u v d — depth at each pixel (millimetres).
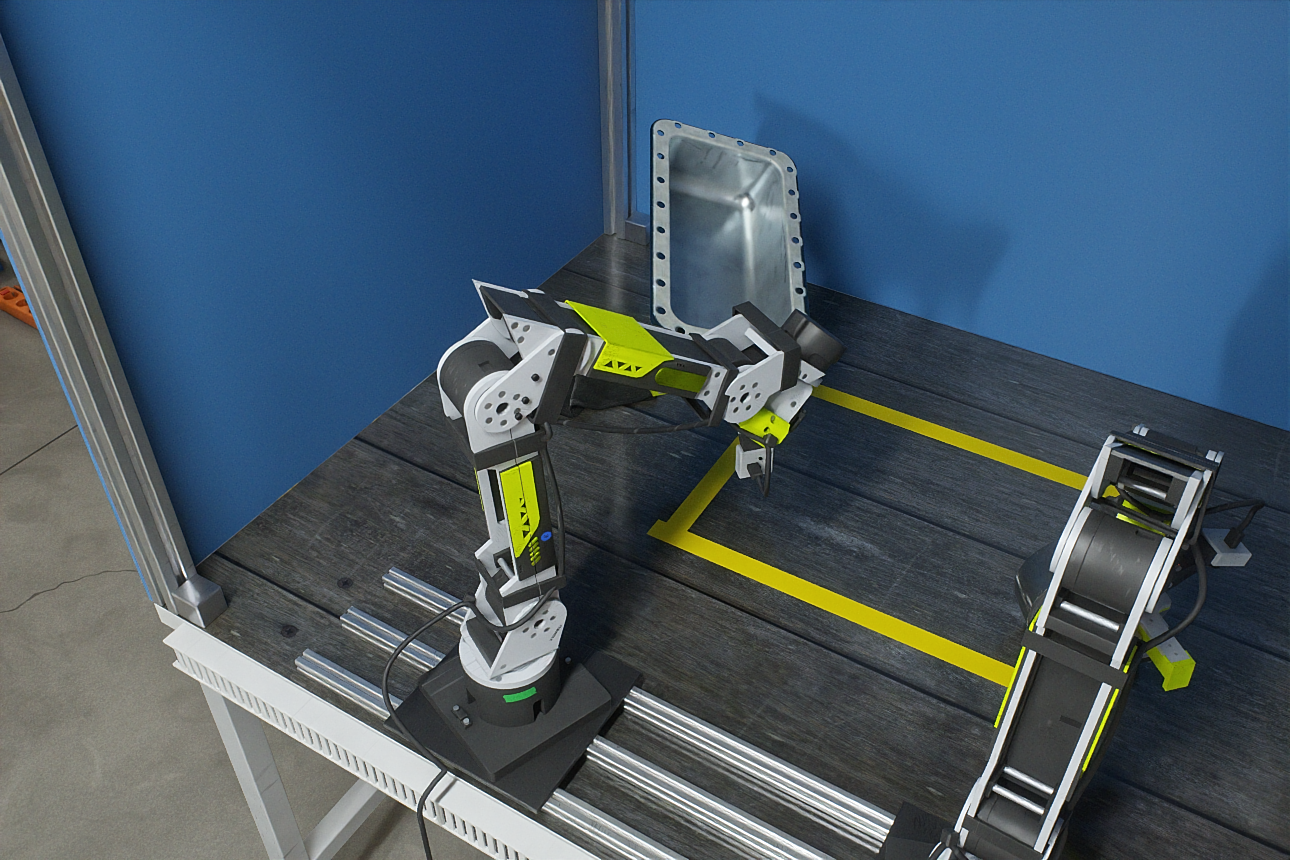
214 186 1184
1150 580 742
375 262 1441
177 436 1254
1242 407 1537
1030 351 1659
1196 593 1308
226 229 1216
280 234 1286
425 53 1391
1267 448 1496
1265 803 1105
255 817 1588
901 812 1070
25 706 2176
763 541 1373
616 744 1137
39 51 975
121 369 1110
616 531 1387
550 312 908
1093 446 1501
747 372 1024
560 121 1693
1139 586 745
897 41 1508
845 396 1582
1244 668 1227
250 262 1261
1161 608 1061
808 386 1097
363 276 1430
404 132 1406
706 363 1001
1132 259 1504
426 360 1604
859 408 1562
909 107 1550
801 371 1062
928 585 1319
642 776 1108
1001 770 900
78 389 1105
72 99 1016
